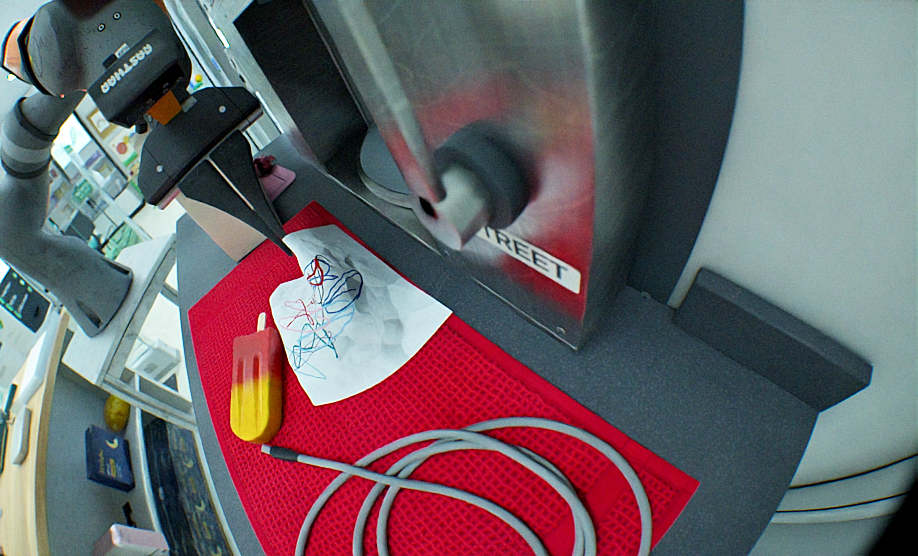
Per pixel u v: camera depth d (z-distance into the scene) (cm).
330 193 47.9
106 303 58.9
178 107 23.7
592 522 11.2
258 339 29.2
